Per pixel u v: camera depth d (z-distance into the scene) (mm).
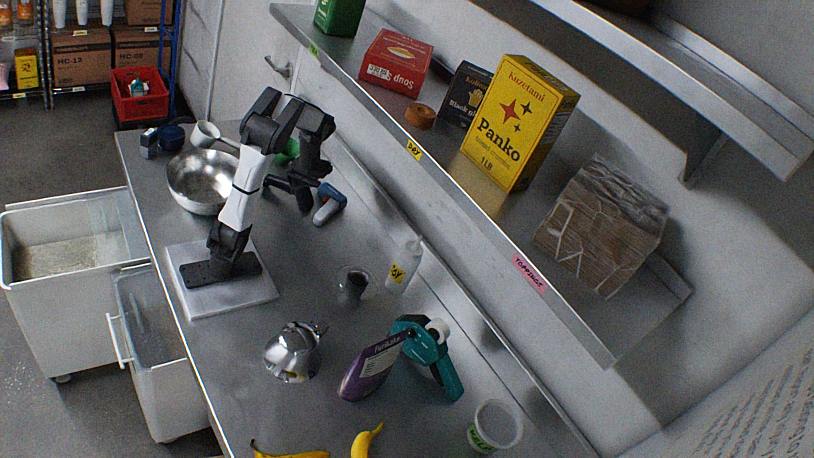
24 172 2454
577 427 973
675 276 741
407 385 1066
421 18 1209
